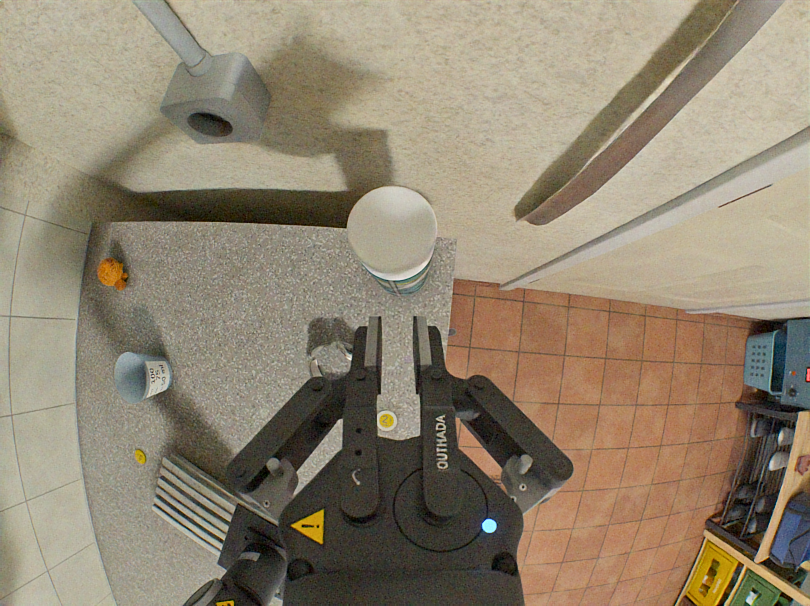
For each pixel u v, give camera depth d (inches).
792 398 34.32
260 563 12.15
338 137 13.00
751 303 33.88
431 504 3.66
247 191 19.95
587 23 5.62
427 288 15.86
